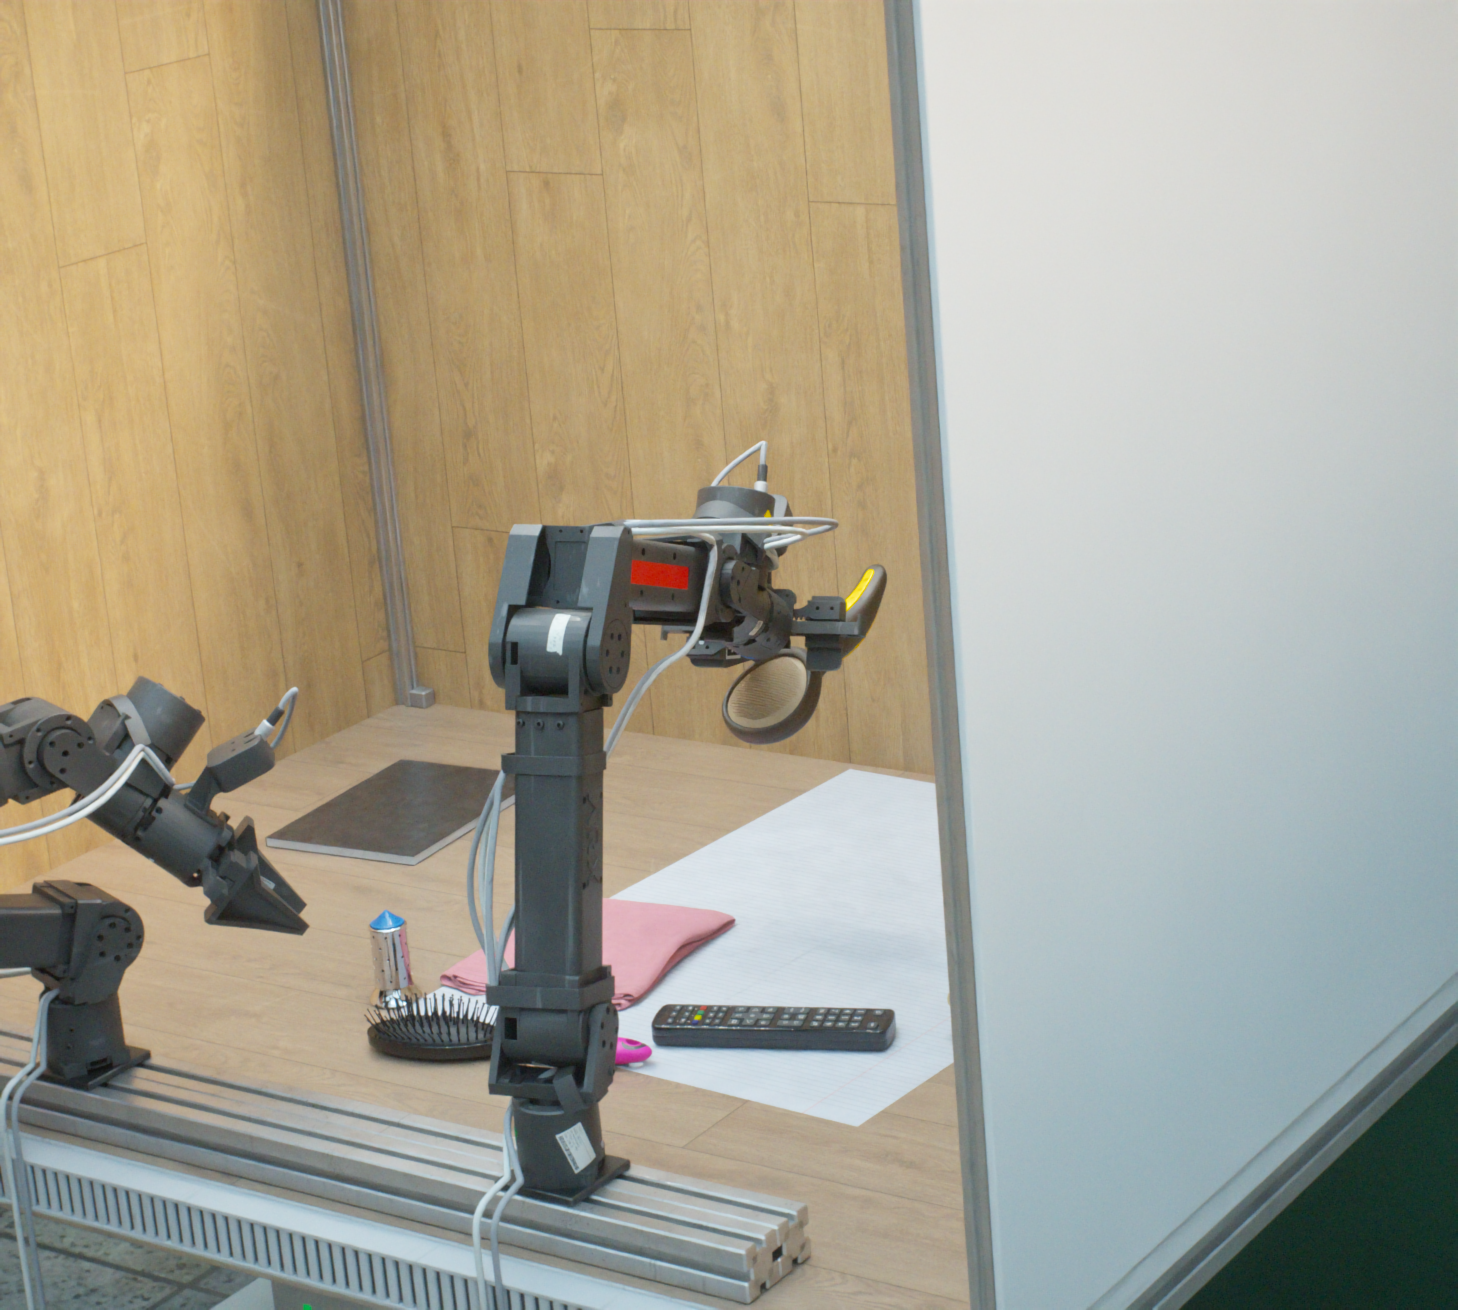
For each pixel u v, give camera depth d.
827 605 2.817
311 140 3.493
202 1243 2.599
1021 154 2.089
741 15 3.219
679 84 3.281
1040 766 2.187
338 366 3.562
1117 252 2.202
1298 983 2.545
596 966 2.461
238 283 3.426
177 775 3.426
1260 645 2.434
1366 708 2.596
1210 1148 2.450
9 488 3.200
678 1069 2.740
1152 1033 2.355
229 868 2.672
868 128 3.177
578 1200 2.439
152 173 3.312
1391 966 2.686
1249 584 2.409
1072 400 2.173
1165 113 2.236
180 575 3.400
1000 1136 2.193
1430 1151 3.535
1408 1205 3.573
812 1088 2.686
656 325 3.378
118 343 3.297
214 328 3.404
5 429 3.188
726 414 3.361
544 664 2.421
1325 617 2.519
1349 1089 2.658
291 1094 2.657
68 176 3.221
